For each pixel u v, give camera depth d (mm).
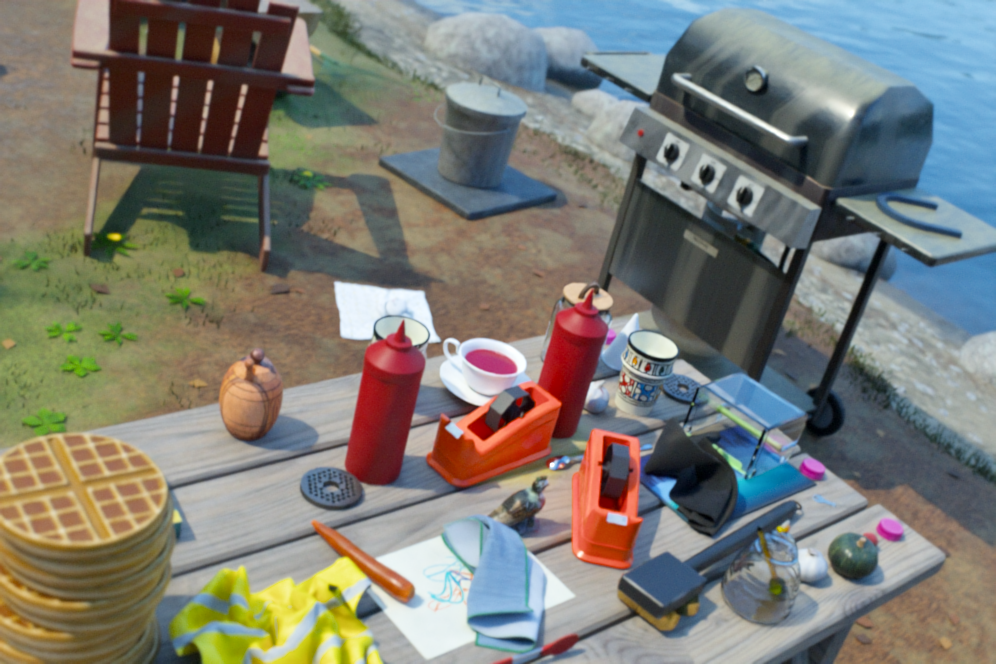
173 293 3309
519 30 6456
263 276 3512
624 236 3309
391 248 3868
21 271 3221
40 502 1080
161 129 3506
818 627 1533
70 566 1052
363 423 1539
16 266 3221
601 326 1707
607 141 5765
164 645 1251
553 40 7116
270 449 1595
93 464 1146
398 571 1443
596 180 5058
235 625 1214
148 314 3184
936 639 2738
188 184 3938
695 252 3117
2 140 3909
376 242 3881
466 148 4299
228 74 3339
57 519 1064
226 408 1566
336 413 1704
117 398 2827
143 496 1121
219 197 3905
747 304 3009
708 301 3108
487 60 6345
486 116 4212
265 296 3413
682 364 2074
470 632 1379
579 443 1783
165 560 1138
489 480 1664
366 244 3852
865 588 1627
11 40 4740
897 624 2756
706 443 1731
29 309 3068
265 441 1608
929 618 2803
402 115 4981
